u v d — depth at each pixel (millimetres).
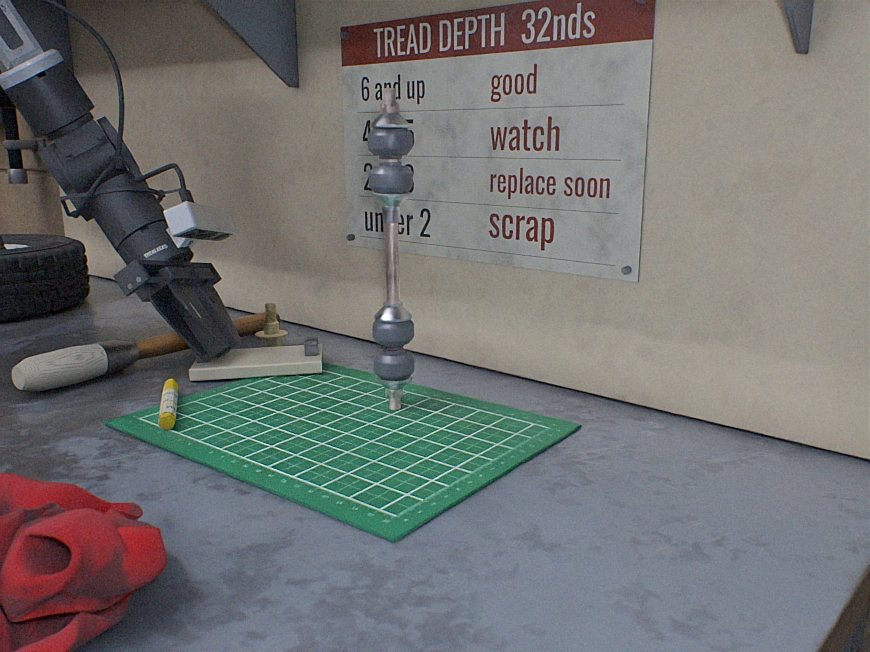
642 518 459
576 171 639
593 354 662
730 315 578
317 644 347
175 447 559
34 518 383
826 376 542
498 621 363
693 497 485
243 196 947
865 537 437
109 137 720
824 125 514
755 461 538
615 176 617
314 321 902
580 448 561
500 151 685
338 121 814
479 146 699
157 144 1053
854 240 515
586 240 645
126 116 1092
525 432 584
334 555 420
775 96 530
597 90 614
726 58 547
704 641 348
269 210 919
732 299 575
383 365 611
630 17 585
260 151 910
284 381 707
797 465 531
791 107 525
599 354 658
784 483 504
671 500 481
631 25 586
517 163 675
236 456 543
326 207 852
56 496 415
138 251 710
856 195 509
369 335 844
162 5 985
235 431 588
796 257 540
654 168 596
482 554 420
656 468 527
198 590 388
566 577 398
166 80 1010
